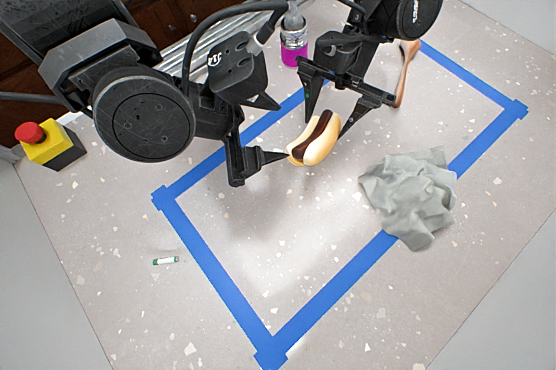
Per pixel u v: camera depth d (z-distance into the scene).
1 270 0.327
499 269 0.396
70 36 0.161
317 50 0.276
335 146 0.483
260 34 0.178
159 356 0.367
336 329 0.373
